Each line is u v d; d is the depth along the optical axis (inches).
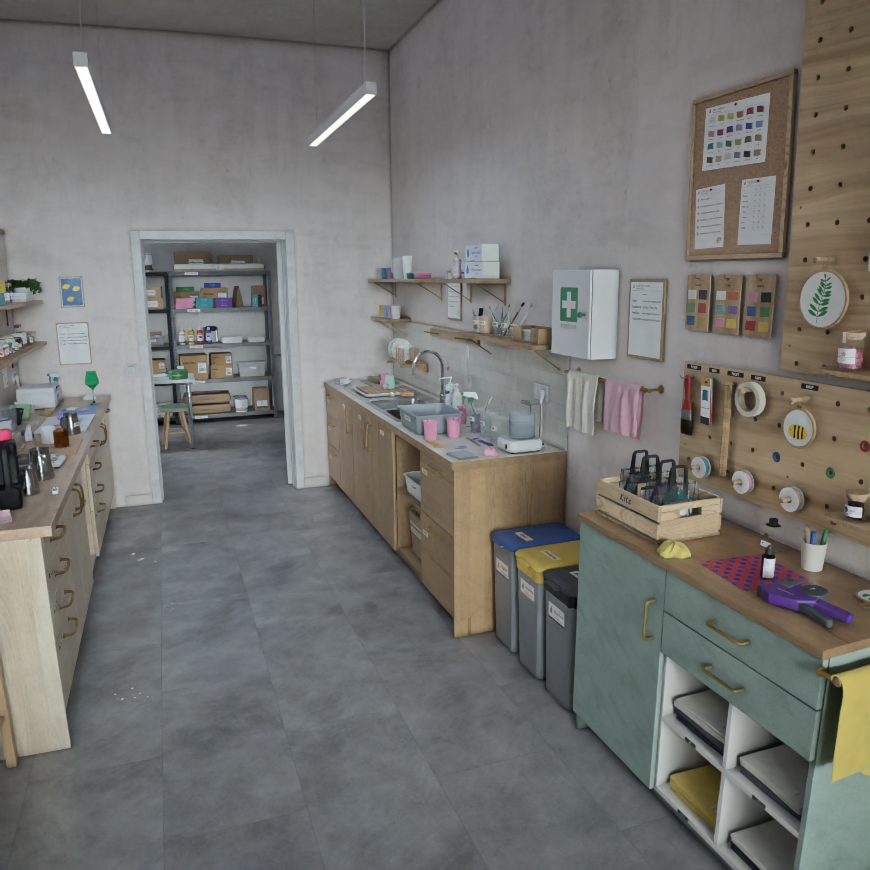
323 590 162.74
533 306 149.81
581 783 99.30
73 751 106.06
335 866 85.12
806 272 83.17
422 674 127.82
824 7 77.23
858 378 73.17
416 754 105.98
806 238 82.73
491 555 140.12
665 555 87.36
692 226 102.19
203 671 128.82
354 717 115.19
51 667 103.73
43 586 101.28
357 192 230.01
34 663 102.78
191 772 101.84
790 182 85.78
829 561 85.02
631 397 115.05
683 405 104.14
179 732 111.08
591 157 125.38
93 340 211.27
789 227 86.71
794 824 71.69
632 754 96.33
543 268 144.58
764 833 81.67
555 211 138.37
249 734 110.73
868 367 76.53
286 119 218.28
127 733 110.65
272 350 357.42
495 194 162.24
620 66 115.27
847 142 76.40
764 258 90.88
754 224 91.25
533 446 140.20
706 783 90.45
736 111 92.27
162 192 210.17
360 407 194.06
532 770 102.18
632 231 116.27
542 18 136.59
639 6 109.33
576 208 131.33
